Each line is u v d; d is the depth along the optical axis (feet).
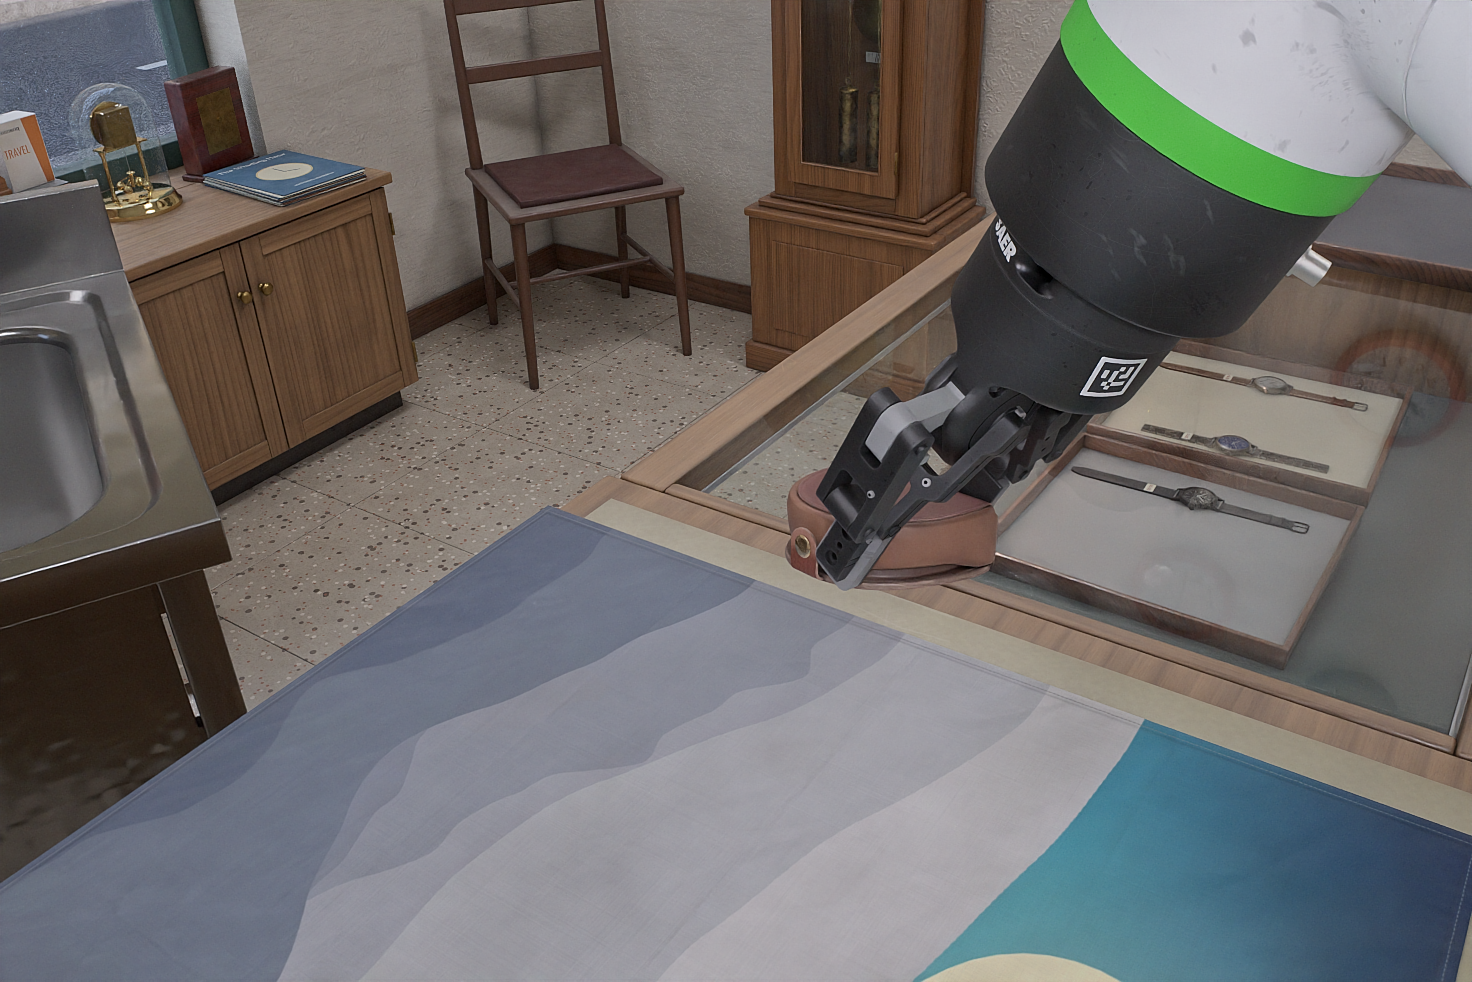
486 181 10.185
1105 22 1.162
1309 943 1.801
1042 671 2.342
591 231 11.987
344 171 8.806
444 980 1.806
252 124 9.369
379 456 9.355
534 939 1.862
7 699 3.488
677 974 1.800
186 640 3.674
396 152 10.437
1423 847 1.942
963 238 4.273
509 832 2.045
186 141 8.872
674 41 10.490
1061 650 2.400
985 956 1.806
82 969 1.842
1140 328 1.324
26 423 4.913
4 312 4.895
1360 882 1.890
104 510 3.594
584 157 10.453
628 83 10.954
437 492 8.883
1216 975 1.763
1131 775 2.100
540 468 9.115
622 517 2.850
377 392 9.526
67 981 1.824
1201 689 2.289
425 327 11.182
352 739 2.248
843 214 9.320
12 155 7.777
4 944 1.885
